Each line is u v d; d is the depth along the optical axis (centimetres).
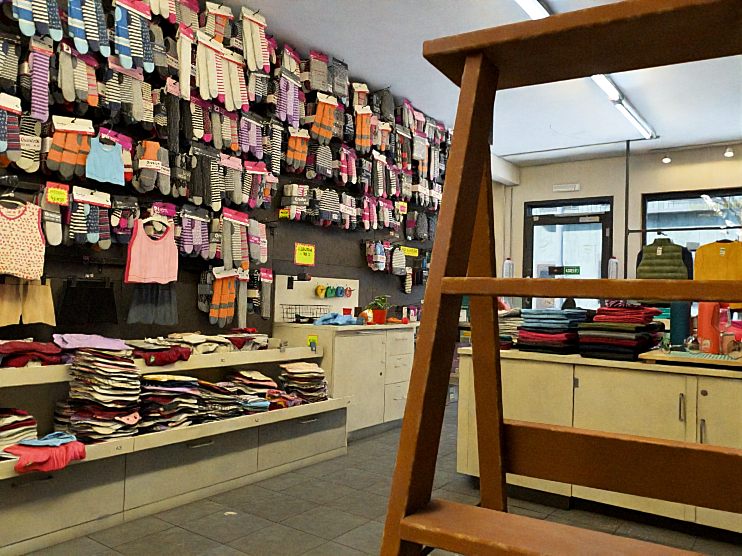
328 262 482.5
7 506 223.1
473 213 79.6
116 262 331.5
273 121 402.4
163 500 276.9
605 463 97.4
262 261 403.0
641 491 95.9
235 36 382.4
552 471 102.5
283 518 272.0
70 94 292.5
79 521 245.1
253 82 388.1
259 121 399.3
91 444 244.9
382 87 509.1
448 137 609.5
